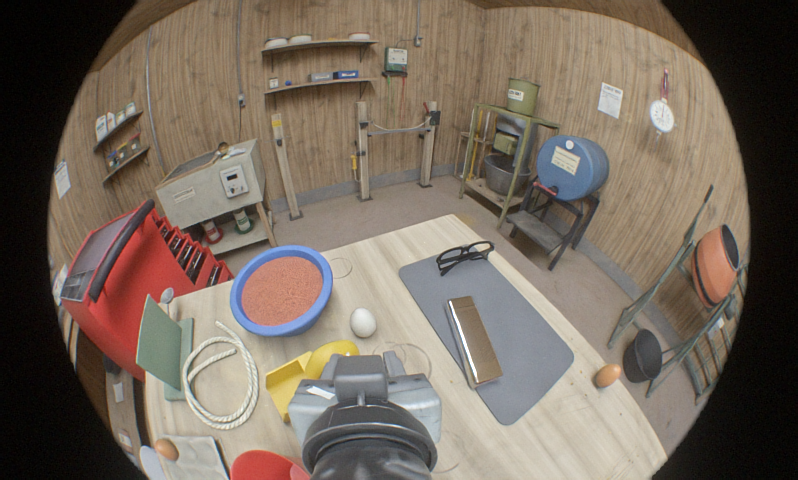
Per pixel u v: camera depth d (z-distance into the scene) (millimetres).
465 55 1928
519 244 1812
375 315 364
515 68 1725
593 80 1053
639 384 592
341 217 2037
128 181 891
